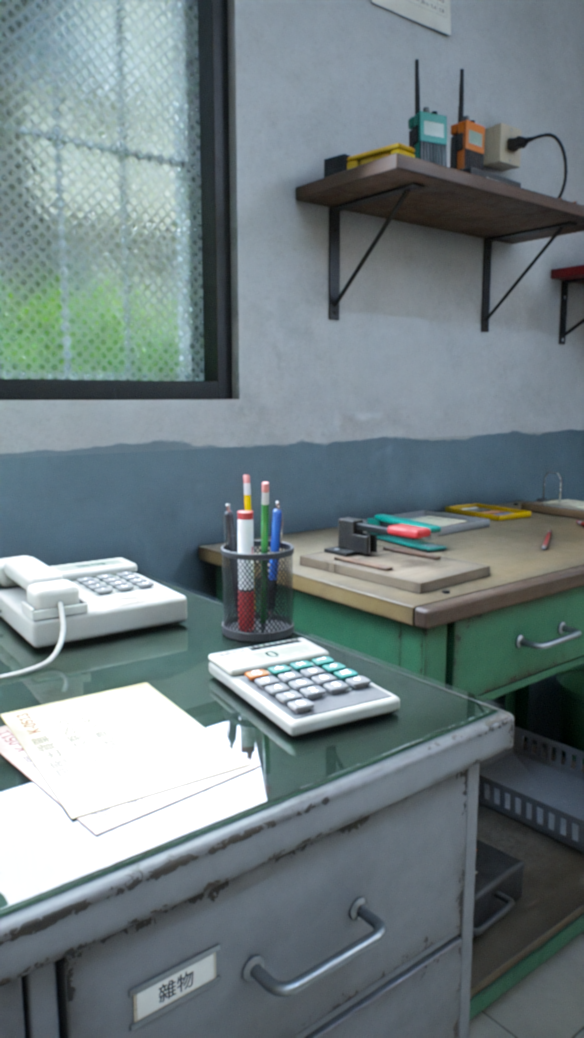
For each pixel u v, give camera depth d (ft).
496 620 3.241
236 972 1.701
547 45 5.517
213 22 3.919
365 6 4.438
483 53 5.107
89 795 1.657
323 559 3.566
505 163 5.176
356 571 3.377
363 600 3.143
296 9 4.145
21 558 3.013
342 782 1.768
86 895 1.373
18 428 3.480
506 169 5.313
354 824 1.886
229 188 4.093
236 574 2.809
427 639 2.992
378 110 4.593
